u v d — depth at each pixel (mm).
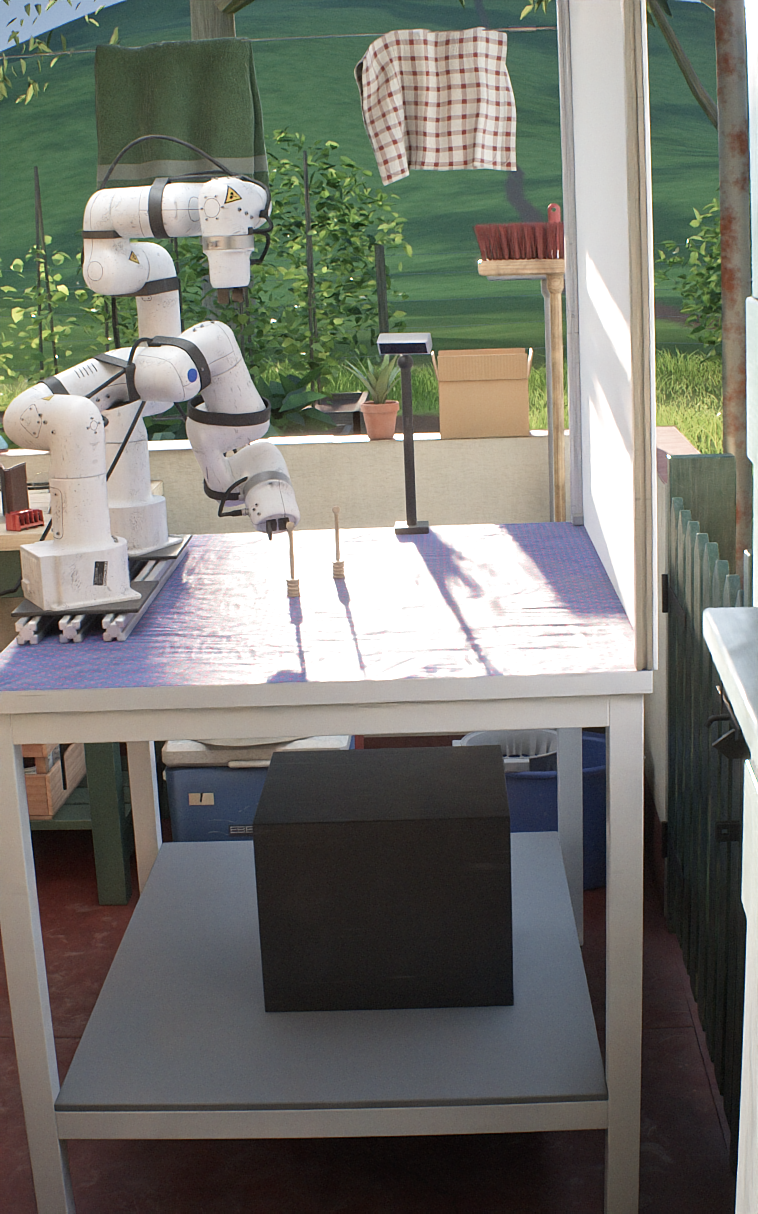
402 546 2835
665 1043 2779
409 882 2396
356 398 11037
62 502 2325
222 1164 2469
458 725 2065
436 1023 2395
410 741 3962
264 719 2068
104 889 3442
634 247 1917
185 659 2171
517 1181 2392
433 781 2529
